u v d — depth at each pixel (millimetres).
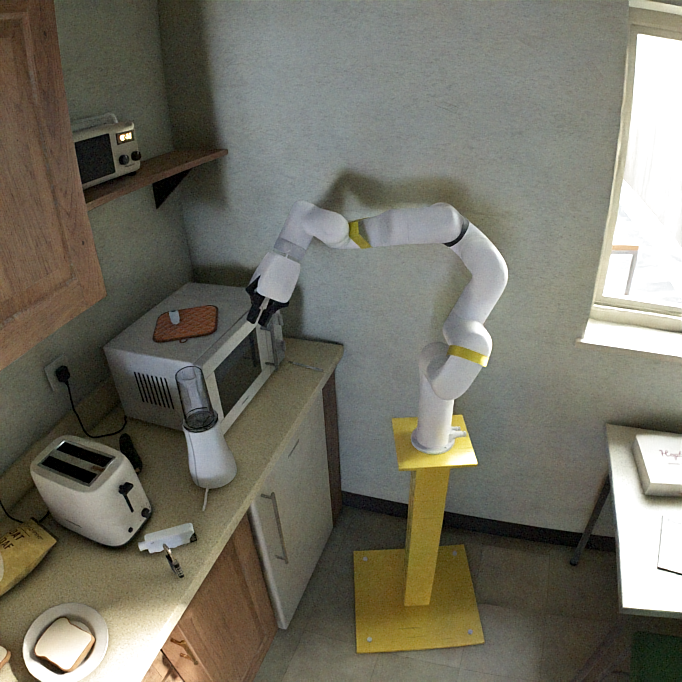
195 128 1590
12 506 1151
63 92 821
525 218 1413
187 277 1881
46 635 828
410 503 1584
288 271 1171
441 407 1305
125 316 1571
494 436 1853
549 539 2038
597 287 1596
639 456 1433
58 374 1283
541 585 1870
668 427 1588
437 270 1592
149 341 1365
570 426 1723
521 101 1245
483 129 1321
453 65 1252
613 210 1492
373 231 1201
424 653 1659
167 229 1713
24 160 777
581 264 1424
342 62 1340
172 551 1067
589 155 1256
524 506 1989
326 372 1688
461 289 1598
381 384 1896
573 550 2004
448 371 1168
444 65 1260
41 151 816
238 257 1807
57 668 782
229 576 1255
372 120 1407
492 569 1967
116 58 1289
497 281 1122
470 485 2020
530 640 1660
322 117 1447
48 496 1036
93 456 1096
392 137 1416
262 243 1745
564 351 1586
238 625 1338
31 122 774
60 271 920
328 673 1605
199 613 1112
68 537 1084
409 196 1496
